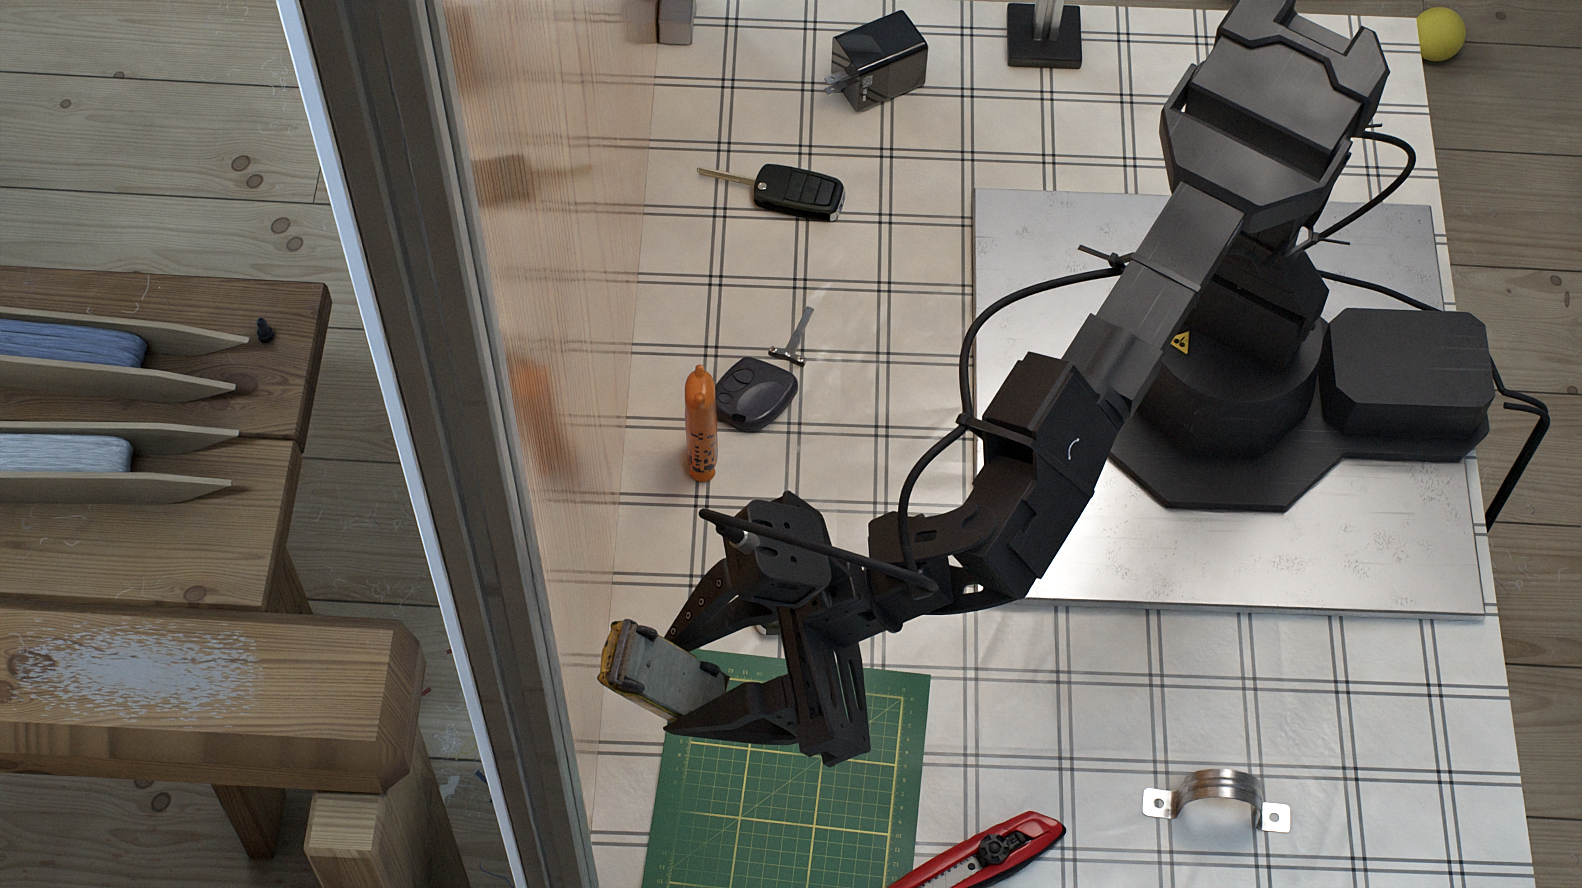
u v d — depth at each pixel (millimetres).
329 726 1324
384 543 2401
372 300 697
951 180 1785
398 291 692
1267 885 1497
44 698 1328
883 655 1574
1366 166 1803
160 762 1327
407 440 769
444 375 745
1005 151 1801
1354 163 1804
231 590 1701
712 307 1718
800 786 1521
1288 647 1586
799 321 1713
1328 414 1649
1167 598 1590
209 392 1762
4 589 1696
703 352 1697
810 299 1724
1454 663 1583
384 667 1344
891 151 1798
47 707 1325
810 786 1521
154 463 1755
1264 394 1581
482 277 719
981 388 1675
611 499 1566
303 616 1372
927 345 1706
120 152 2653
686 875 1487
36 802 2244
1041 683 1566
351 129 624
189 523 1729
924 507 1635
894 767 1529
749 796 1516
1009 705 1557
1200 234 1244
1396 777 1538
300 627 1356
